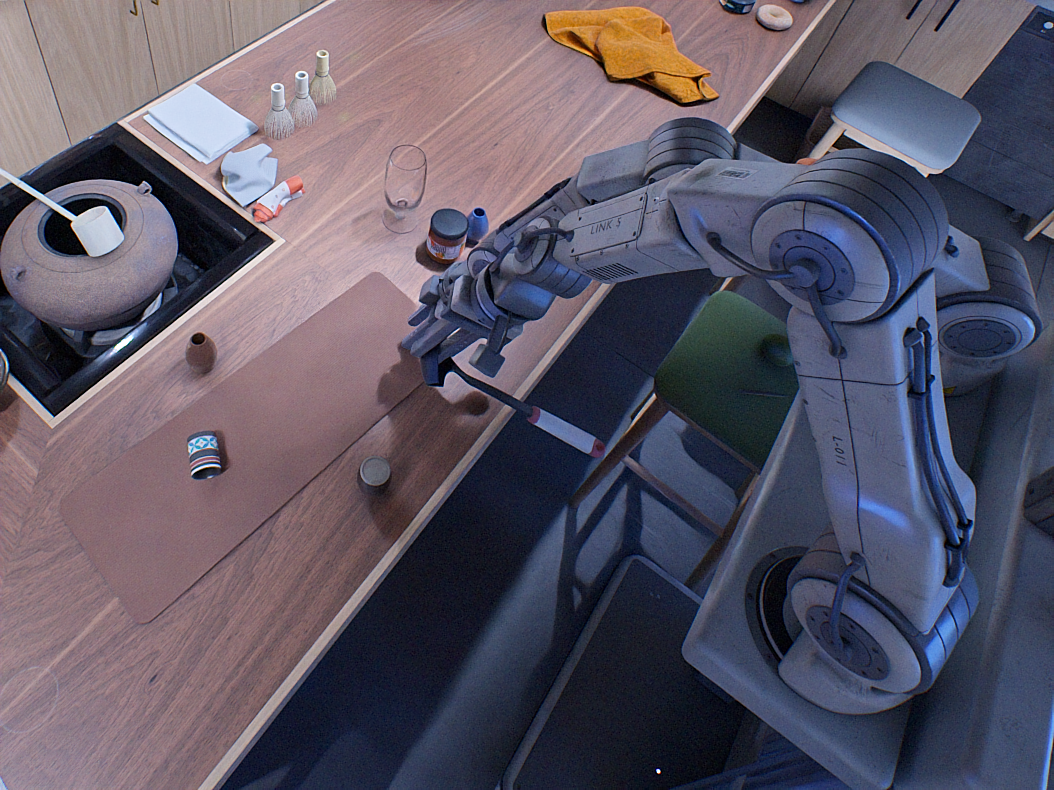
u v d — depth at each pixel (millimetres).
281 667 932
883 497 537
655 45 1793
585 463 2132
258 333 1233
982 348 812
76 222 1213
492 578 1910
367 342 1238
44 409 1115
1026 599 652
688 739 1538
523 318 792
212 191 1420
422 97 1653
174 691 906
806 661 632
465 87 1689
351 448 1122
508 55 1781
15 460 1063
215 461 1053
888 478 528
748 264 512
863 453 535
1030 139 2702
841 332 504
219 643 943
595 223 674
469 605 1864
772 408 1540
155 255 1261
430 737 1681
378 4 1864
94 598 961
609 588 1715
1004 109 2686
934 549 521
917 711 674
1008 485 753
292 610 975
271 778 1606
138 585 973
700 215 554
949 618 575
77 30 2416
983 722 589
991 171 2840
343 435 1131
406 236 1395
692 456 2178
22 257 1213
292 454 1104
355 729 1677
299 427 1132
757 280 2628
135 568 985
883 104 2241
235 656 935
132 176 1526
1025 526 696
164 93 2951
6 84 2314
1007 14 2513
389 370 1209
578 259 675
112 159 1502
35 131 2491
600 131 1637
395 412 1167
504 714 1723
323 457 1106
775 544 741
